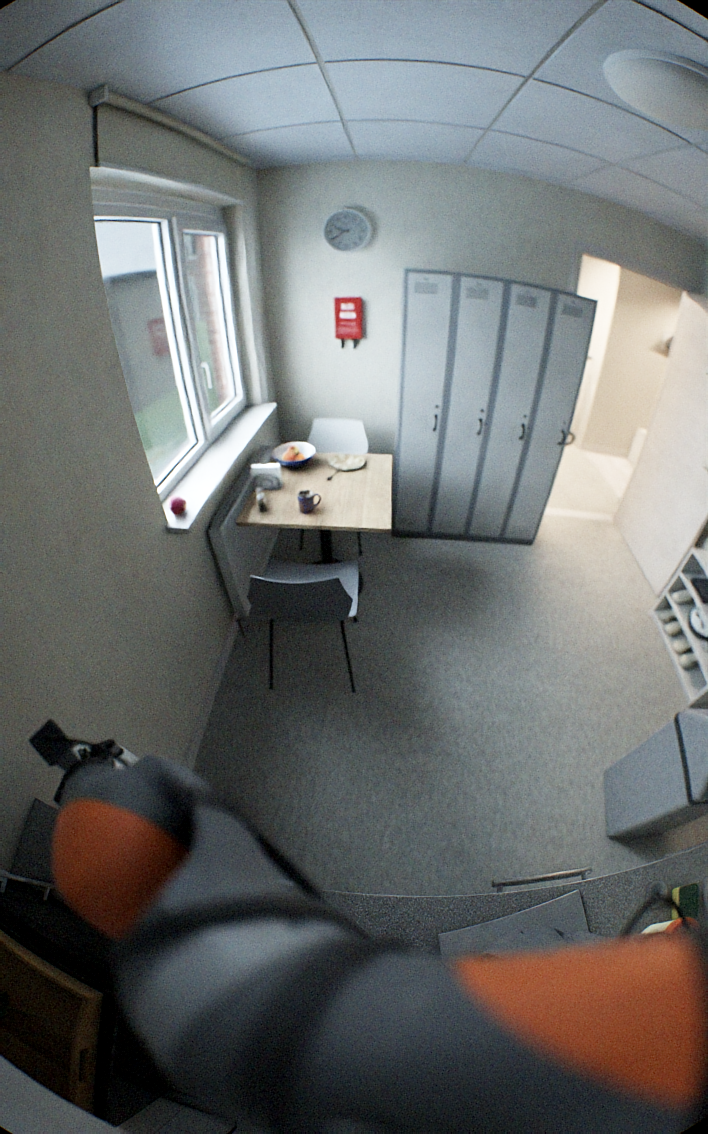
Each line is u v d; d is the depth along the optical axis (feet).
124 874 0.574
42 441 2.332
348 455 7.065
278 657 6.729
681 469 6.406
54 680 2.603
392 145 3.784
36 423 2.228
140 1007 0.239
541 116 1.930
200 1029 0.208
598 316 10.213
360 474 6.608
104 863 0.568
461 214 5.183
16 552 2.200
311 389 8.293
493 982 0.241
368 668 6.539
